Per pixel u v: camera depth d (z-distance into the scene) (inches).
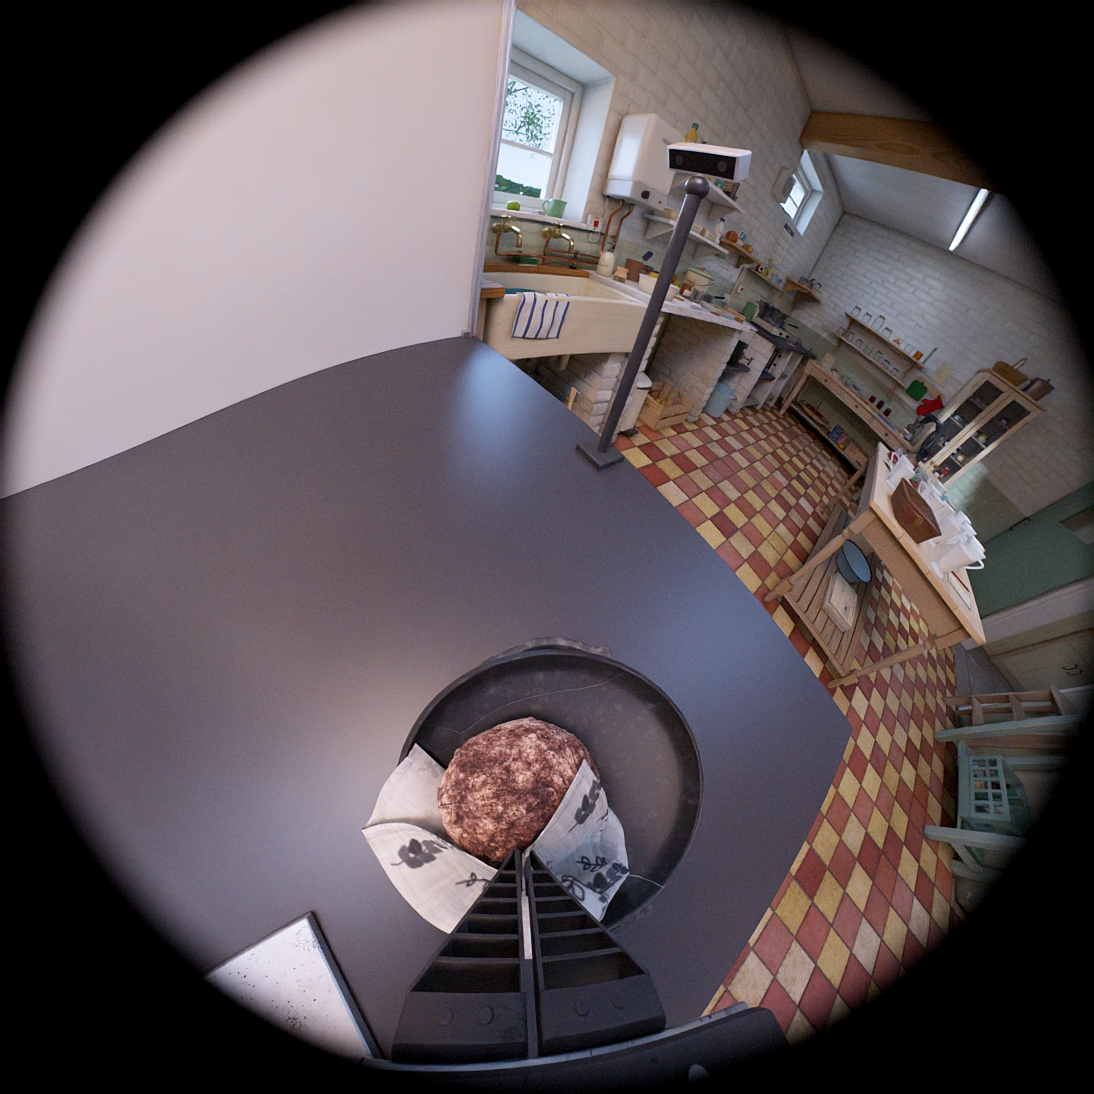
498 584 14.43
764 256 71.13
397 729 9.80
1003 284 38.74
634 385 60.90
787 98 28.60
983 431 58.62
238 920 3.86
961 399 57.76
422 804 6.41
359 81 7.76
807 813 9.15
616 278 48.84
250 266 12.34
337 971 3.84
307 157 9.58
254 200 9.63
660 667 13.40
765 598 54.74
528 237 42.15
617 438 75.69
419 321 25.89
